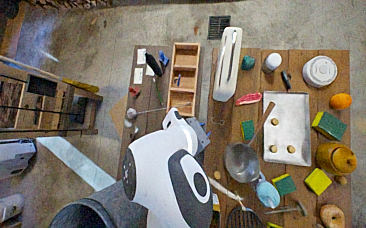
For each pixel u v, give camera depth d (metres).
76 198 1.518
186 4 1.507
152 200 0.154
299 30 1.249
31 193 1.647
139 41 1.576
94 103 1.504
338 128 0.469
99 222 0.526
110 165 1.479
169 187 0.161
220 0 1.433
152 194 0.154
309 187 0.489
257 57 0.579
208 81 1.365
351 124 1.096
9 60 0.805
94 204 0.349
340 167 0.421
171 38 1.499
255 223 0.515
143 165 0.156
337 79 0.513
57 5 1.846
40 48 1.881
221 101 0.589
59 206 1.550
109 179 1.464
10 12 1.974
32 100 0.951
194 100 0.592
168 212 0.152
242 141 0.555
